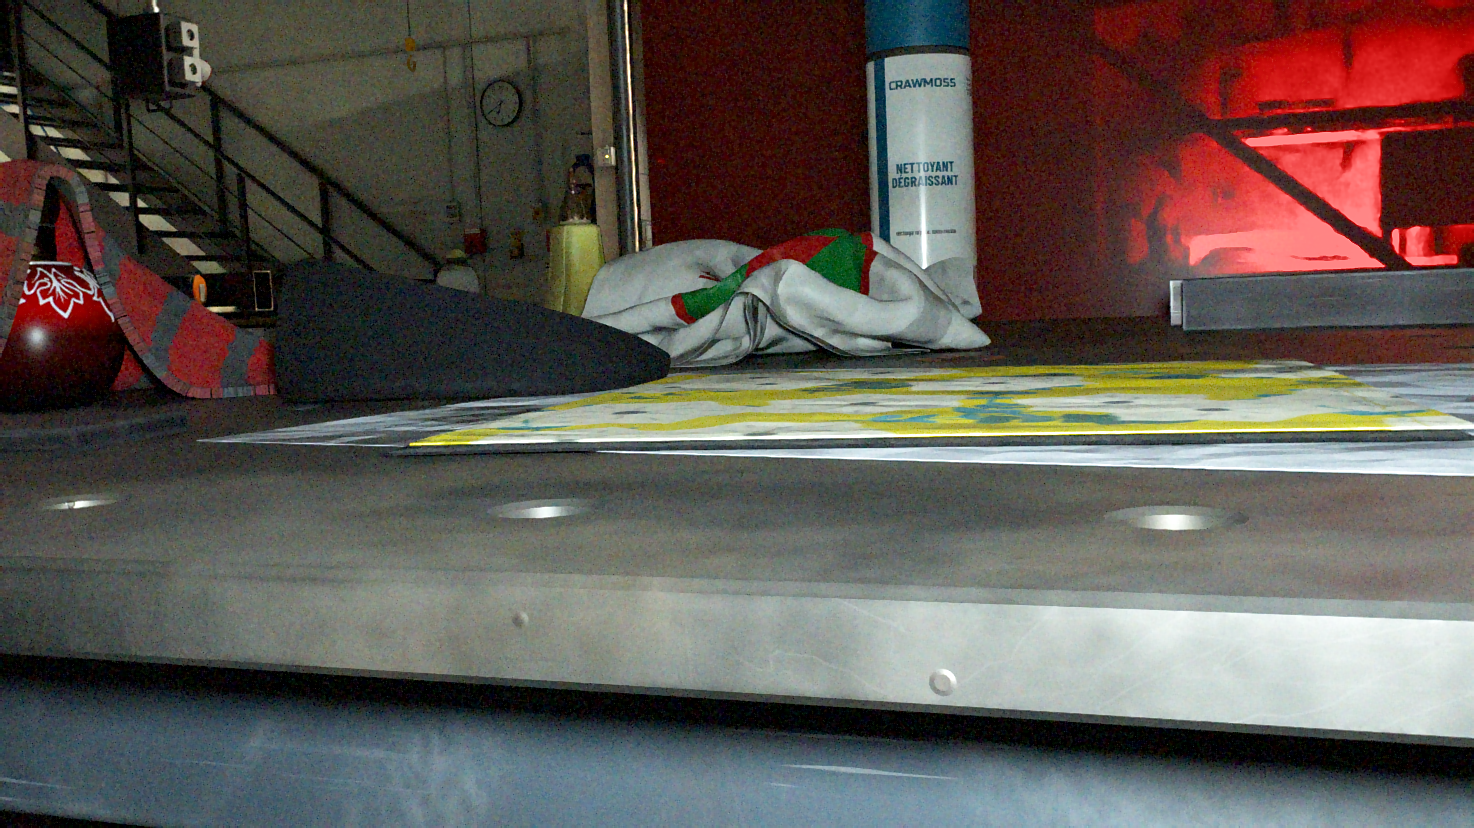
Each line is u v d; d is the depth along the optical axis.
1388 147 1.848
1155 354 0.576
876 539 0.185
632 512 0.217
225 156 9.133
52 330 0.505
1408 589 0.144
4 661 0.296
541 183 9.415
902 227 0.843
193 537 0.211
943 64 0.832
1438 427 0.262
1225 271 1.932
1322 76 1.866
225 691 0.277
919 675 0.156
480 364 0.458
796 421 0.325
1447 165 1.827
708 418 0.343
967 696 0.154
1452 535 0.172
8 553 0.204
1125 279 1.979
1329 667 0.141
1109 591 0.149
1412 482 0.214
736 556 0.178
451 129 9.605
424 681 0.261
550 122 9.347
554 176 9.377
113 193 10.645
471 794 0.260
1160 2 1.925
